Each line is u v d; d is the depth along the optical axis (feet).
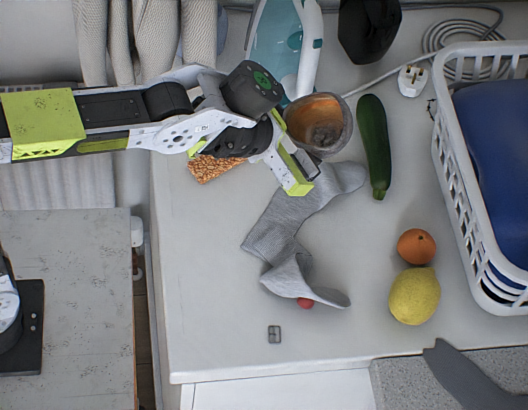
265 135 3.574
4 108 3.057
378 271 4.676
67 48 5.725
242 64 3.323
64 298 4.332
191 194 4.824
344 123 3.819
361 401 4.913
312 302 4.467
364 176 4.977
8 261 3.881
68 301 4.325
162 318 6.111
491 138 4.481
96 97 3.207
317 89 5.314
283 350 4.381
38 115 3.077
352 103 5.282
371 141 4.976
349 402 4.900
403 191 4.971
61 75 5.929
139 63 4.910
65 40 5.663
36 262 4.423
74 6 4.441
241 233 4.721
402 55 5.531
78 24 4.445
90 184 6.444
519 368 4.451
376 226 4.827
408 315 4.373
